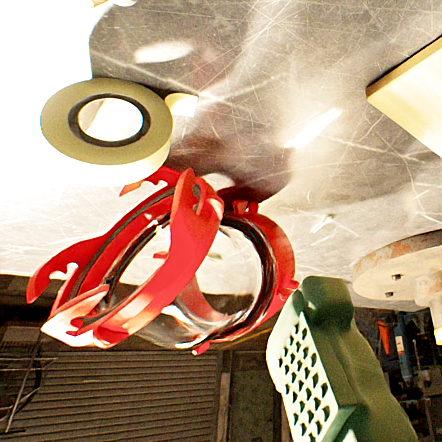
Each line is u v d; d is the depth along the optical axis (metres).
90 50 0.180
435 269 0.469
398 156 0.291
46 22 0.165
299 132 0.251
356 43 0.196
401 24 0.190
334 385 0.087
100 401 4.477
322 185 0.313
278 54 0.196
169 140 0.192
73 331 0.181
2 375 3.854
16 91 0.194
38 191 0.269
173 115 0.223
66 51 0.179
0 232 0.310
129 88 0.195
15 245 0.332
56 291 2.812
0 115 0.206
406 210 0.374
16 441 3.872
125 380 4.748
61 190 0.272
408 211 0.377
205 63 0.194
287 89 0.217
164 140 0.187
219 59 0.194
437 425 7.281
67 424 4.190
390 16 0.185
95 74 0.192
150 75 0.196
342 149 0.274
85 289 0.228
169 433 4.785
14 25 0.165
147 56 0.187
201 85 0.206
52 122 0.167
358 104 0.235
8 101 0.199
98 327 0.177
